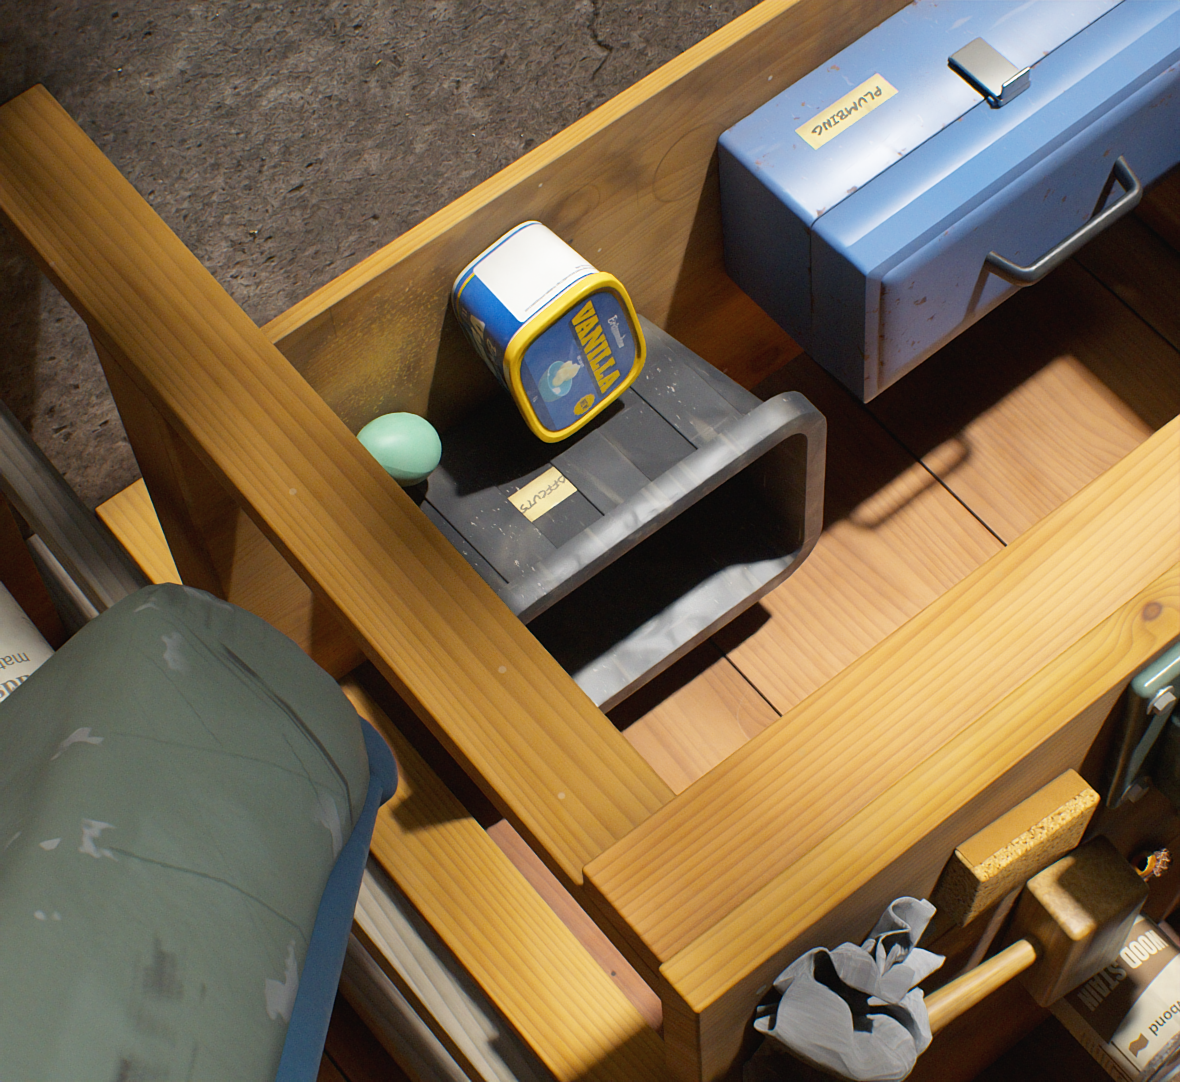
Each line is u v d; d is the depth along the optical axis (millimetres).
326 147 2321
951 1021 1831
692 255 2249
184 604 93
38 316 2219
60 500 2094
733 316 2373
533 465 2143
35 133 1996
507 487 2133
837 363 2219
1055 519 1732
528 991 2198
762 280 2241
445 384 2130
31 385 2277
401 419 2073
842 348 2193
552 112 2514
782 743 1657
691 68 2048
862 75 2157
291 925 85
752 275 2253
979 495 2478
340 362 2007
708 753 2353
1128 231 2629
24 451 2120
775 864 1615
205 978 79
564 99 2512
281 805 89
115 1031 75
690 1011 1552
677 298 2283
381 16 2245
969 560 2442
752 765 1650
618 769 1697
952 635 1691
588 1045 2171
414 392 2107
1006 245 2180
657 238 2191
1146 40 2158
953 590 1708
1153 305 2581
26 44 1986
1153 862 1978
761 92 2139
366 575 1780
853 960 1588
